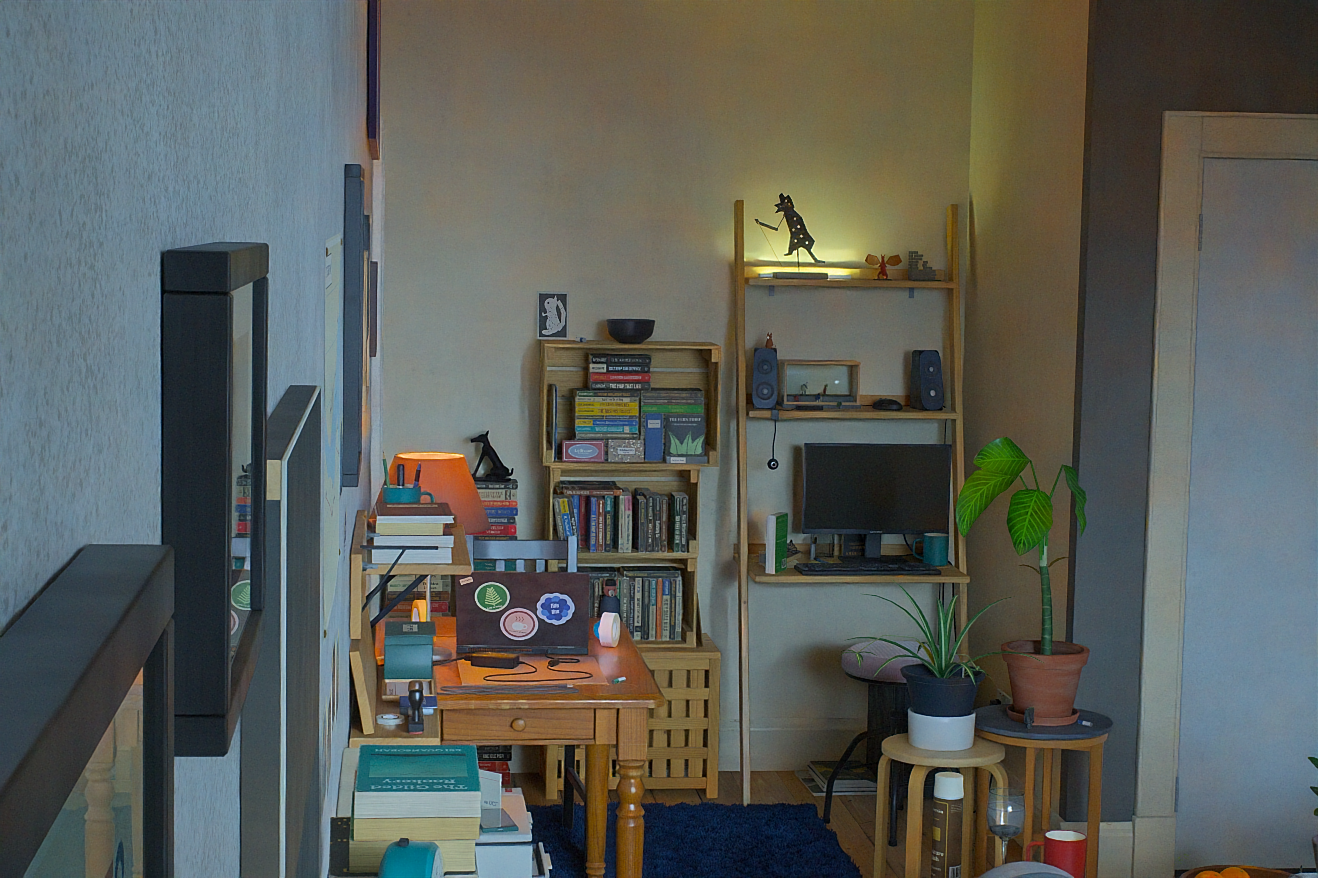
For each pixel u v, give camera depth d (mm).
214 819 998
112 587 505
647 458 7197
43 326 508
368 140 5483
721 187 7340
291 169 1649
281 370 1532
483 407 7327
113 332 632
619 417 7163
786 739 7524
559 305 7308
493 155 7251
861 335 7438
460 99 7223
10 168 463
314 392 1578
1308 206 6199
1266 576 6290
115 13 630
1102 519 6219
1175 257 6151
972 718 5932
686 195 7330
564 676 5248
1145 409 6201
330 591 2601
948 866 4321
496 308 7300
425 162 7230
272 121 1401
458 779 2043
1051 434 6464
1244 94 6145
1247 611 6294
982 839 6150
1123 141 6121
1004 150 6993
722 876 6236
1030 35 6714
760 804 6993
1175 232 6144
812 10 7316
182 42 823
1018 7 6848
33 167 492
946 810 4312
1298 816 6369
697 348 7101
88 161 578
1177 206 6138
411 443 7313
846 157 7375
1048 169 6516
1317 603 6314
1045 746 5912
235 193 1093
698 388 7331
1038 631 6579
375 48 5098
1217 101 6138
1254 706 6323
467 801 2002
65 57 537
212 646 766
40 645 437
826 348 7429
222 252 754
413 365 7289
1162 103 6123
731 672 7502
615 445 7142
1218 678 6304
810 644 7521
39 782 359
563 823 6683
